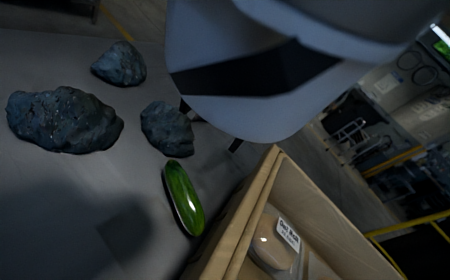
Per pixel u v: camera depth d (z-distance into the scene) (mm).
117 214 198
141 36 2127
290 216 326
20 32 254
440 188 5406
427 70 5134
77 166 201
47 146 190
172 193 231
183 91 75
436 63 5066
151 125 272
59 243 160
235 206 183
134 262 183
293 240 241
